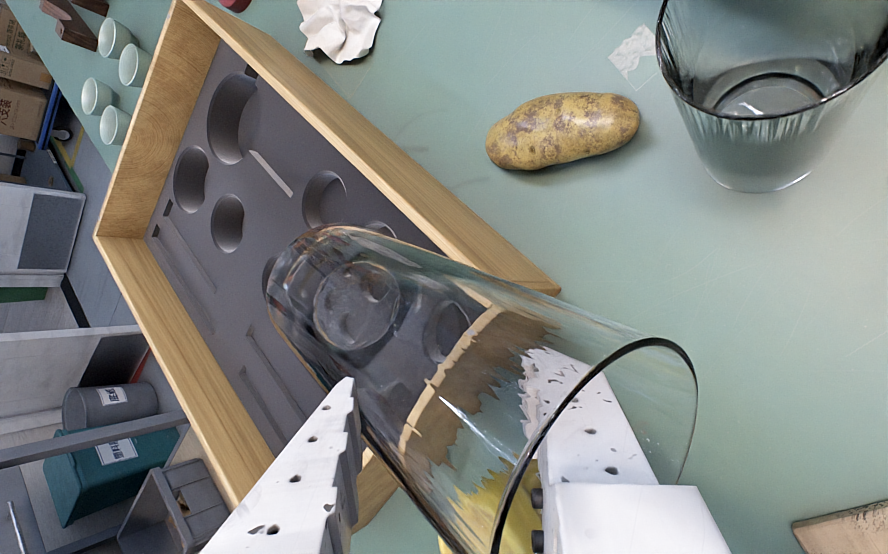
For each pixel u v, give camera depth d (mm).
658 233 287
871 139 233
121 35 636
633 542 50
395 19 403
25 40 2608
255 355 428
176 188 513
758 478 258
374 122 416
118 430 1494
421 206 282
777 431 254
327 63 450
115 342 2103
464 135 364
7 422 2030
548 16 327
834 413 241
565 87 320
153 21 640
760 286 258
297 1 442
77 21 751
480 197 356
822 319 243
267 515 69
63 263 2805
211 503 1540
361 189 357
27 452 1303
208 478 1602
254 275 430
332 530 70
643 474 71
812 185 246
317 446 83
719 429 269
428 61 384
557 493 56
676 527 51
